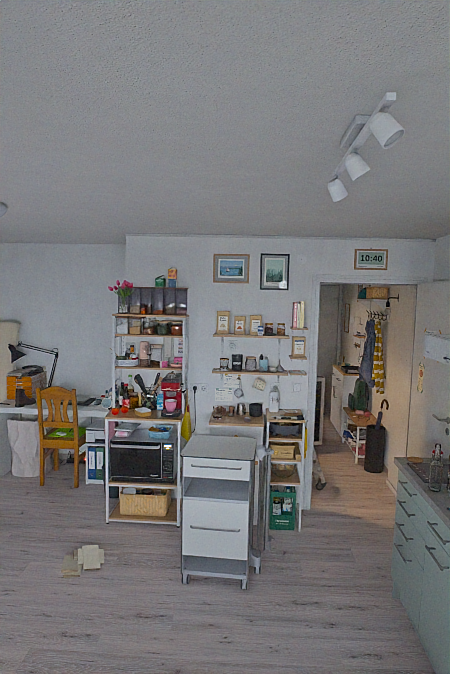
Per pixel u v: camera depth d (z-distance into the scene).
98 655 2.352
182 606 2.757
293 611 2.734
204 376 4.003
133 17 0.817
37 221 3.348
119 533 3.585
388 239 3.813
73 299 4.984
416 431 3.721
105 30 0.861
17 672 2.220
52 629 2.526
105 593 2.855
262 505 4.072
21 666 2.258
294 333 3.931
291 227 3.382
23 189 2.274
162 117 1.299
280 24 0.830
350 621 2.654
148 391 4.039
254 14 0.801
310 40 0.881
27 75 1.049
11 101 1.198
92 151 1.632
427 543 2.303
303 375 3.800
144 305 3.797
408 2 0.752
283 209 2.675
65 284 4.973
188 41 0.896
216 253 3.900
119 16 0.815
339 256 3.854
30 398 4.622
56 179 2.058
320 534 3.645
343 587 2.973
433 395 3.397
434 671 2.287
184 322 3.735
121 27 0.850
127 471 3.682
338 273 3.867
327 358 7.779
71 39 0.893
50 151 1.638
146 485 3.680
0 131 1.432
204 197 2.392
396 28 0.829
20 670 2.233
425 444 3.520
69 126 1.382
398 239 3.808
